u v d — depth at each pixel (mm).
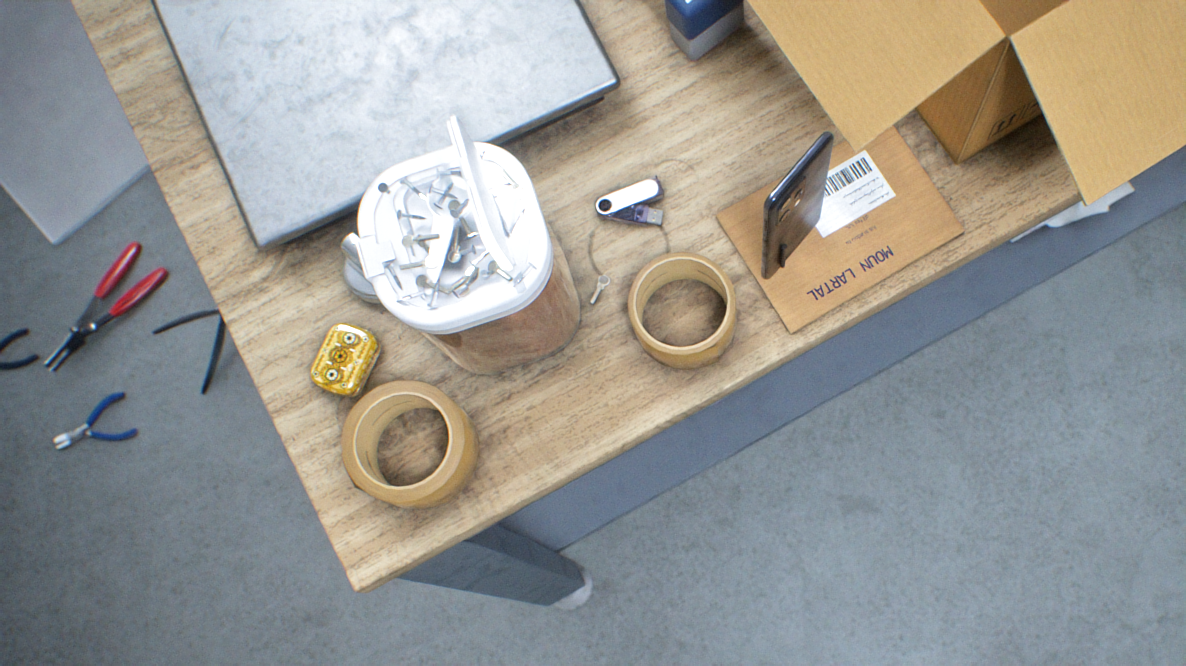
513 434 889
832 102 776
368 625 1733
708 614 1725
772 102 943
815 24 780
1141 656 1698
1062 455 1764
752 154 933
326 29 915
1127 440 1766
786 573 1735
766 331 902
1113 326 1805
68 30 1942
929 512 1750
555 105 897
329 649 1726
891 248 910
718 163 932
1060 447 1766
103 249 1871
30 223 1883
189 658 1728
